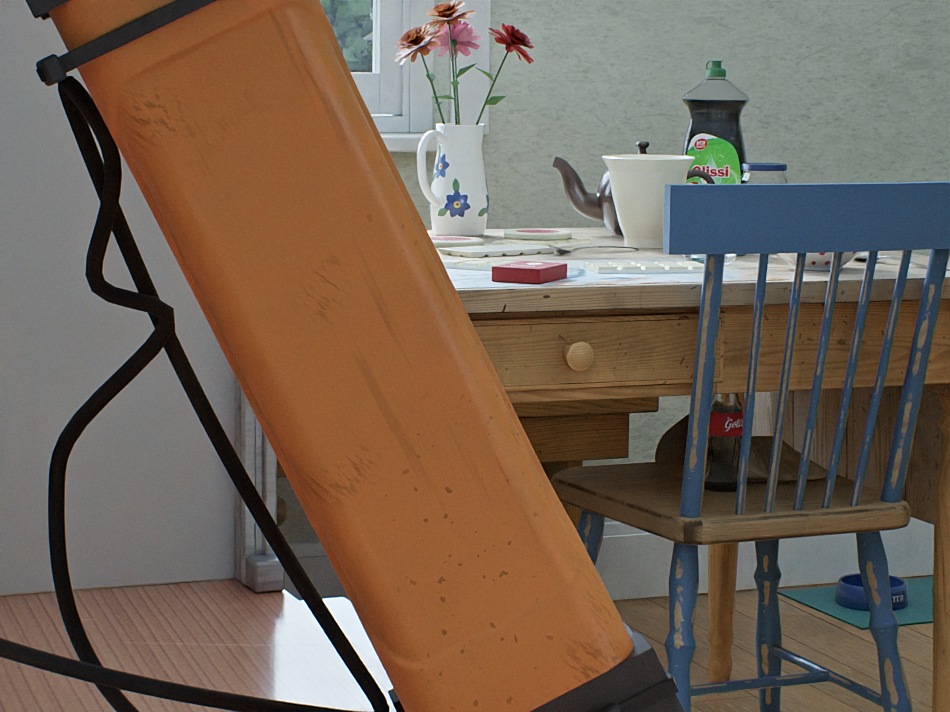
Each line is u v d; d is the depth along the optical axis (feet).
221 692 1.939
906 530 15.004
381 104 13.709
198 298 1.767
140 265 1.918
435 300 1.753
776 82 14.305
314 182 1.724
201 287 1.739
